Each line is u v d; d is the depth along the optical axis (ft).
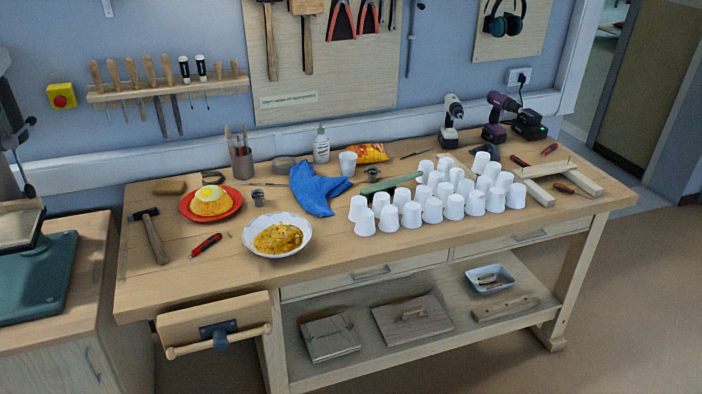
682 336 7.564
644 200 10.762
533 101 7.383
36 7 4.862
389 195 5.637
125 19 5.176
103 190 6.131
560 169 5.909
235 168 5.895
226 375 6.985
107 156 5.753
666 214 10.312
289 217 5.095
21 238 4.248
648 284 8.534
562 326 7.168
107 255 5.438
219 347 4.141
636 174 11.572
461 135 7.001
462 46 6.689
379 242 4.942
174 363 7.160
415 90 6.827
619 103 11.719
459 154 6.518
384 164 6.294
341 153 6.016
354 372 6.172
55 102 5.122
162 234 5.061
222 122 6.155
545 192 5.547
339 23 5.899
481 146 6.472
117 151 5.858
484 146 6.463
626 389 6.781
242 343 7.466
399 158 6.428
